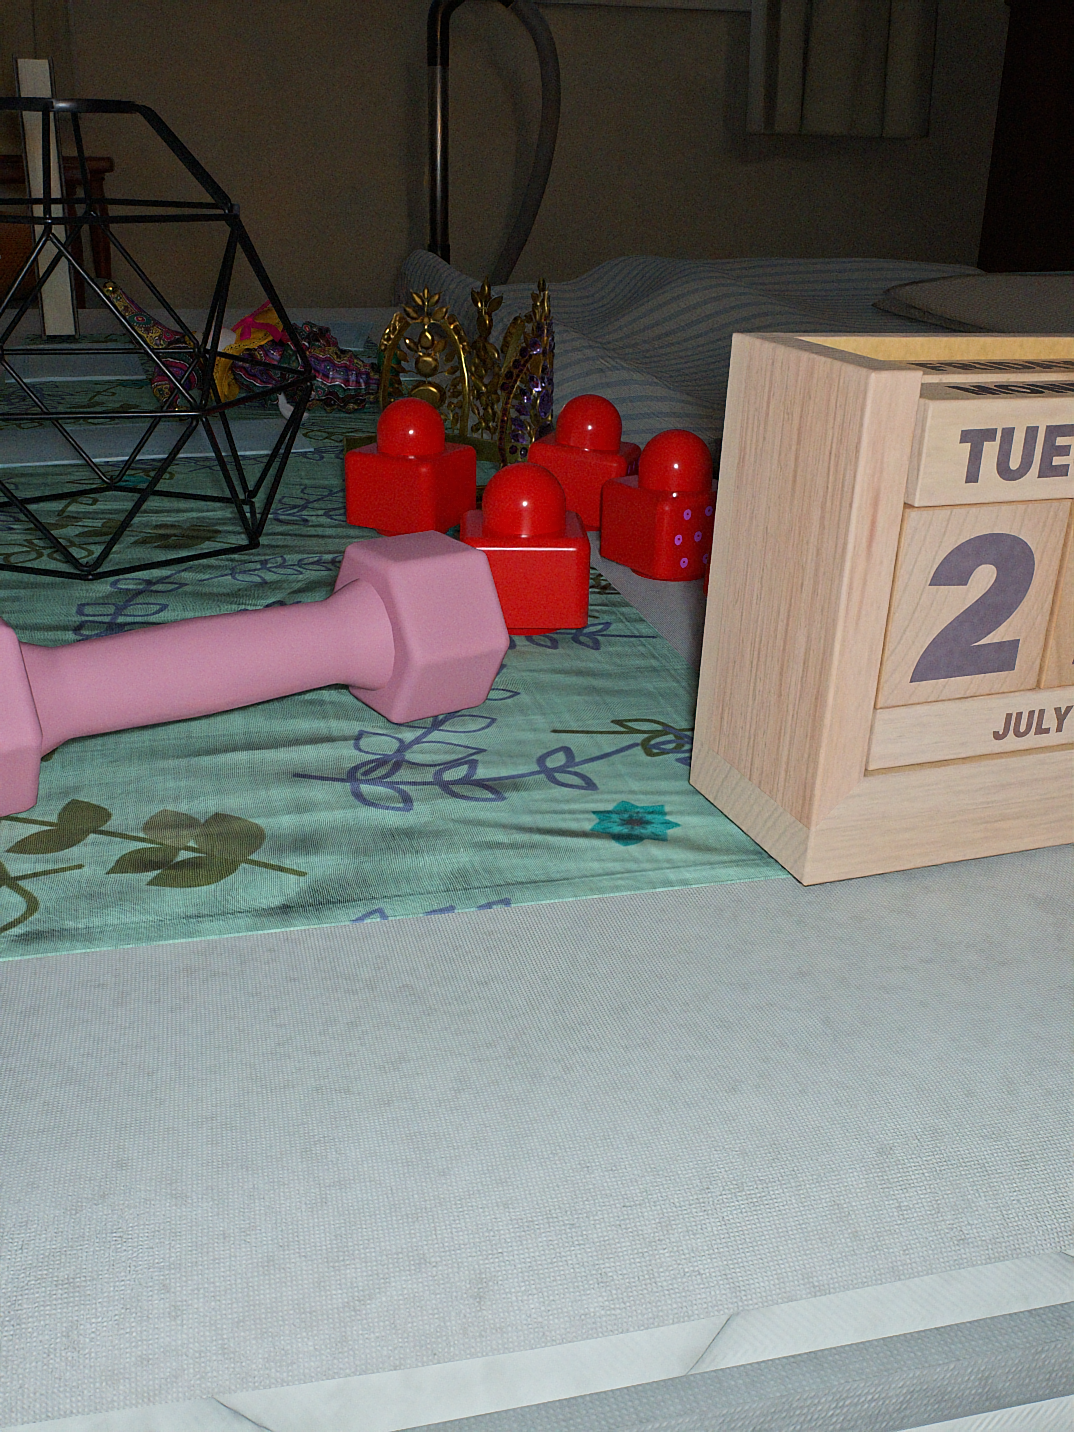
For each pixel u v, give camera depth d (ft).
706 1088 0.889
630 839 1.237
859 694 1.093
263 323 2.949
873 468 1.021
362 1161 0.816
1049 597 1.143
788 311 3.929
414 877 1.165
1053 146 9.275
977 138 9.921
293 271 9.148
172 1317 0.724
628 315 4.082
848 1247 0.790
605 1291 0.756
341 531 2.160
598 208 9.468
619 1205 0.794
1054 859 1.225
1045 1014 0.977
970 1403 0.742
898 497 1.039
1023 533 1.107
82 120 8.535
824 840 1.134
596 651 1.684
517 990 1.012
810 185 9.758
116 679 1.272
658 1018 0.974
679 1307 0.757
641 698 1.547
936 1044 0.940
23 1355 0.703
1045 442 1.082
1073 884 1.181
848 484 1.033
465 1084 0.892
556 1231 0.778
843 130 8.981
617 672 1.620
